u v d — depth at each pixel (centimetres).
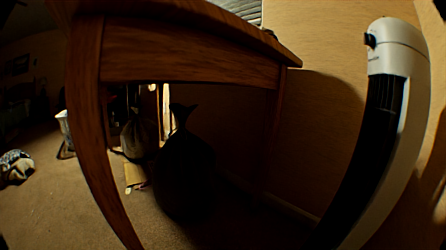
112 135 149.9
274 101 52.2
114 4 10.2
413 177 18.4
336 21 35.6
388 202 12.8
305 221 58.3
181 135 58.6
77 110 13.3
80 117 13.9
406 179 10.6
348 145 43.4
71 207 45.0
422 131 8.1
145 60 19.2
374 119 16.1
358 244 16.3
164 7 14.2
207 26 22.1
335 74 42.9
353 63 36.5
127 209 60.1
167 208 59.8
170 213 64.6
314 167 55.1
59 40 157.3
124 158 105.9
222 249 48.4
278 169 68.8
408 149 10.2
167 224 57.6
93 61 13.1
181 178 55.5
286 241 51.2
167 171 57.2
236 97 81.4
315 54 46.7
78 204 49.5
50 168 63.6
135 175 87.6
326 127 49.5
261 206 74.8
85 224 40.7
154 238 48.4
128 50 16.8
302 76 53.1
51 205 37.0
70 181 62.6
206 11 17.6
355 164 20.6
